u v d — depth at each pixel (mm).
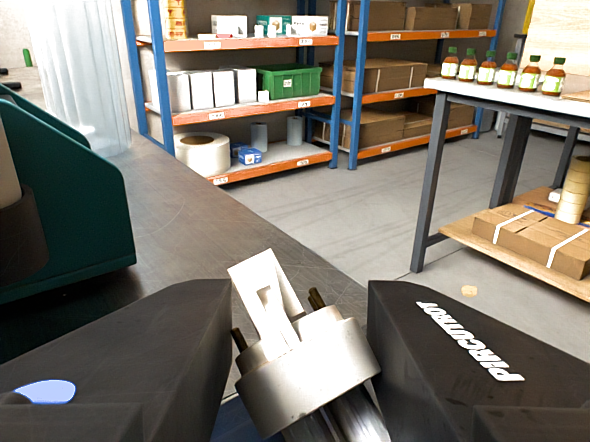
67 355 76
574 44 1698
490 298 1723
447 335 86
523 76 1320
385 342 98
